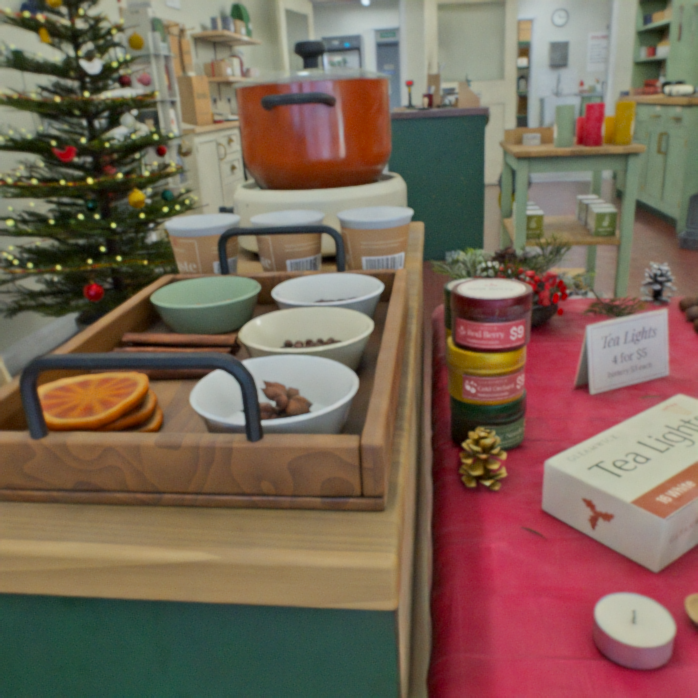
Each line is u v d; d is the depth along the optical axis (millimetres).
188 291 494
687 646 336
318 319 412
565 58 10353
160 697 282
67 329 3244
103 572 247
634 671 323
